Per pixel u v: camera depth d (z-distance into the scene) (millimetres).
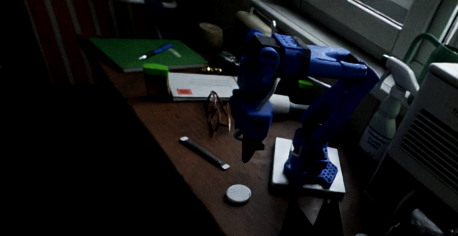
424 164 439
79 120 1386
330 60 346
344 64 356
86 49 621
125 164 840
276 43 312
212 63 775
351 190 568
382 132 579
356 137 742
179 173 450
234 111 344
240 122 341
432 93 401
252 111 332
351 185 580
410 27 680
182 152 485
